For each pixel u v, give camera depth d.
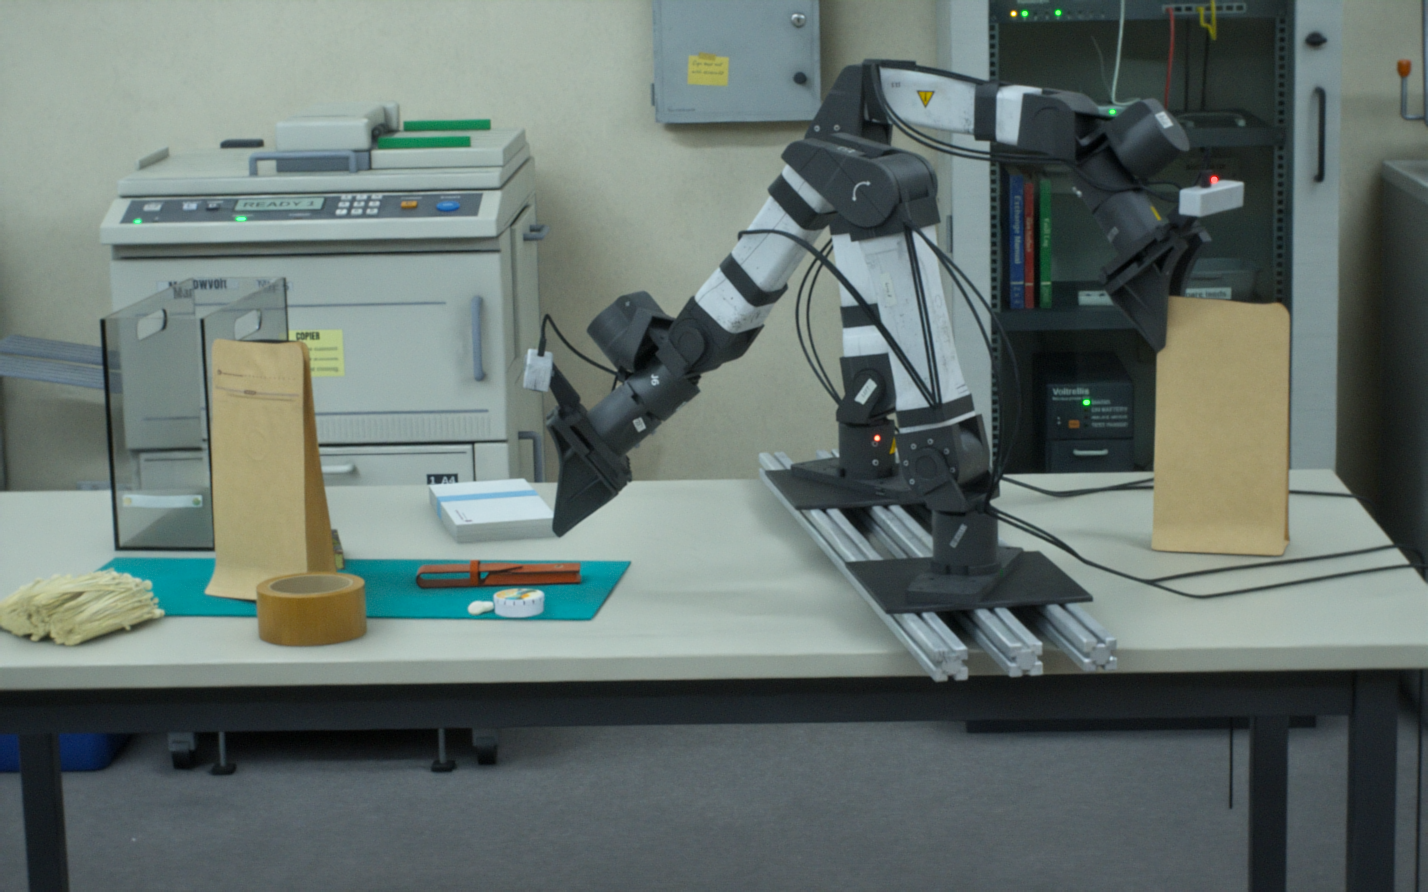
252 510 3.046
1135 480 3.546
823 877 4.450
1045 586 2.898
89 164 5.527
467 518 3.332
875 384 3.320
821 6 5.431
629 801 4.830
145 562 3.241
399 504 3.515
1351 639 2.821
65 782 5.004
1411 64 5.173
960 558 2.903
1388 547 3.171
